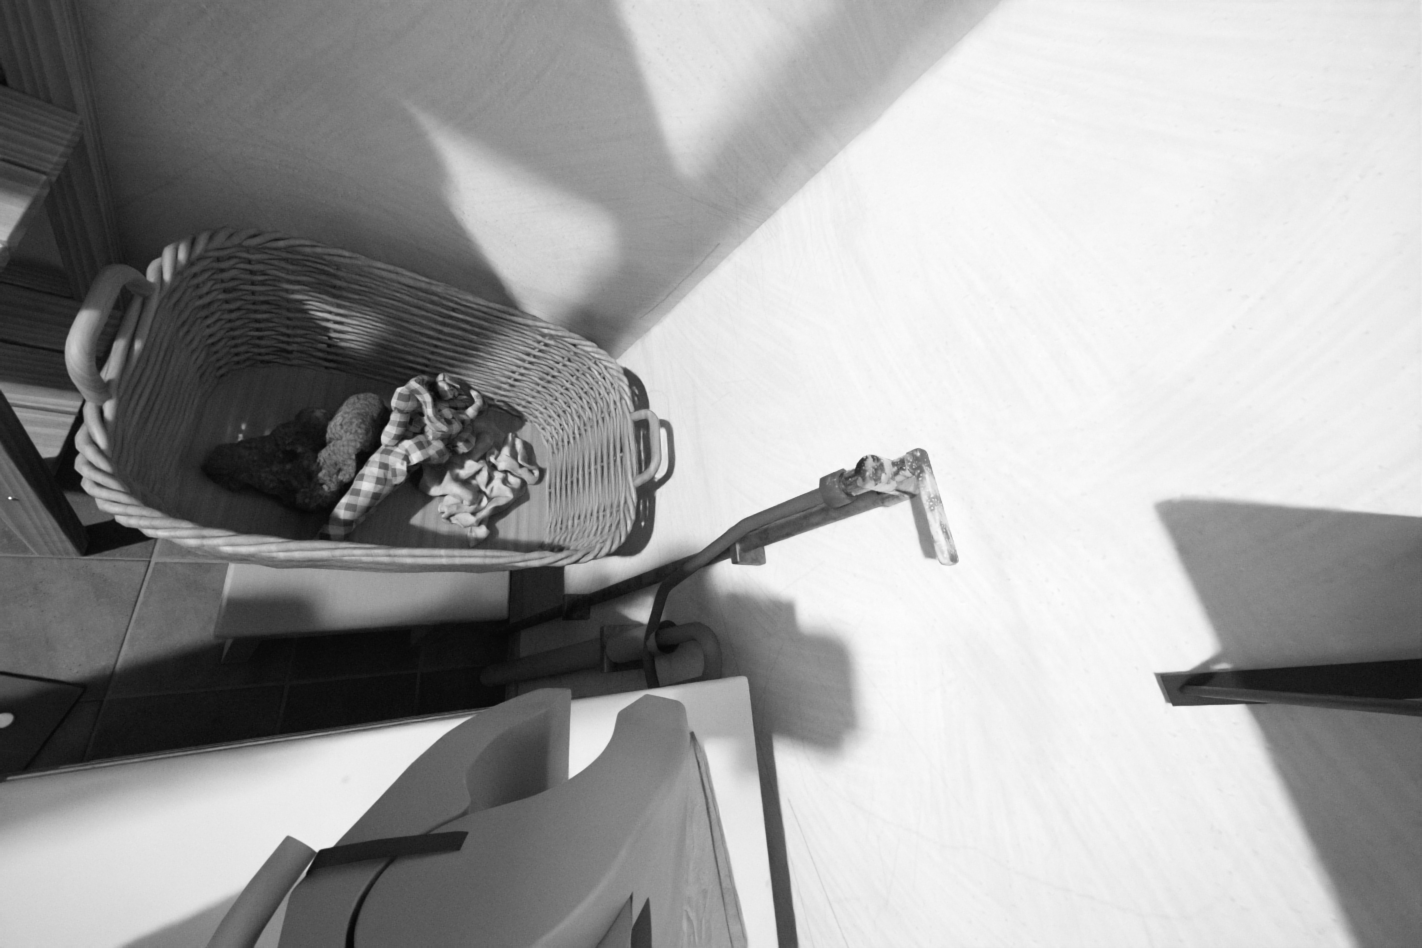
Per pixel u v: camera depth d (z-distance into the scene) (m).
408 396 0.637
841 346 0.603
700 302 0.845
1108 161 0.426
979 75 0.534
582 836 0.120
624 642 0.706
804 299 0.664
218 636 0.565
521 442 0.848
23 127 0.448
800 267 0.681
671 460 0.821
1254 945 0.292
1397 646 0.275
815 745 0.528
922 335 0.526
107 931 0.218
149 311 0.451
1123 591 0.366
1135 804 0.340
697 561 0.582
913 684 0.465
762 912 0.418
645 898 0.128
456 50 0.513
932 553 0.475
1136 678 0.352
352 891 0.104
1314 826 0.284
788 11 0.516
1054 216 0.450
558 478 0.860
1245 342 0.343
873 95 0.605
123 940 0.219
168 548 0.850
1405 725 0.269
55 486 0.621
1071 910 0.354
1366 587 0.287
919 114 0.582
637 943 0.134
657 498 0.830
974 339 0.483
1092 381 0.405
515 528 0.815
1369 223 0.311
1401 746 0.268
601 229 0.735
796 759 0.542
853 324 0.596
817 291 0.649
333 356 0.699
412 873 0.109
